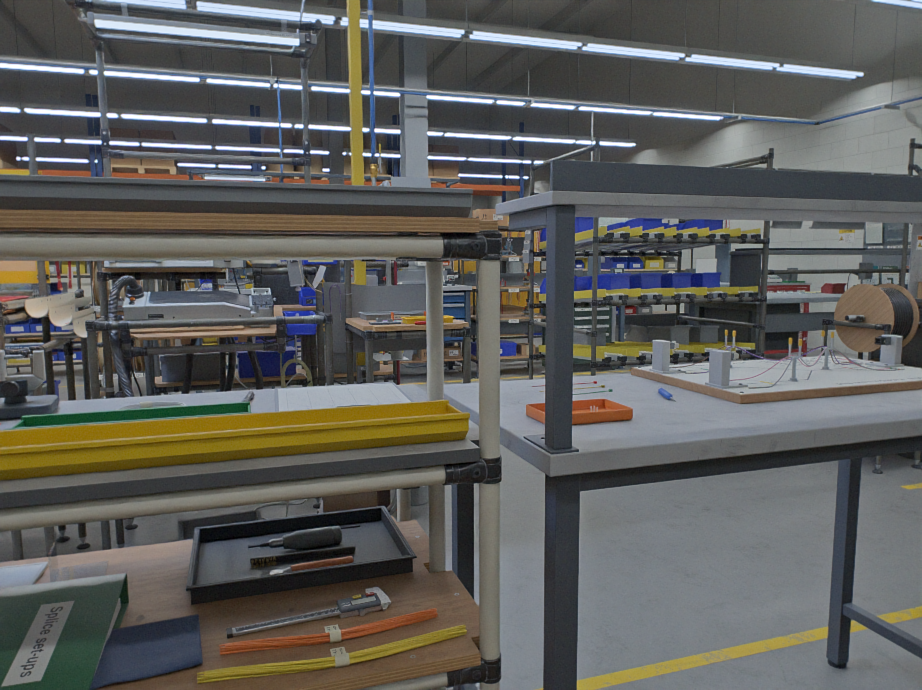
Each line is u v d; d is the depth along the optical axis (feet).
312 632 3.182
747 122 33.249
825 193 3.456
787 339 15.157
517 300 36.246
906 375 4.939
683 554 8.734
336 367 11.979
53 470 2.508
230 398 4.017
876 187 3.555
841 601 6.163
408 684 2.942
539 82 55.600
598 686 6.001
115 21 7.497
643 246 14.309
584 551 8.843
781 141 31.263
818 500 10.702
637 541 9.154
